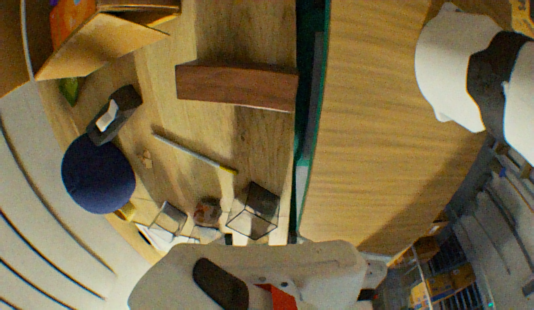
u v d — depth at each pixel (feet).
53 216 0.896
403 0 0.432
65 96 0.900
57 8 0.281
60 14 0.307
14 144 0.512
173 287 0.191
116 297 1.429
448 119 0.643
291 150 1.043
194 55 0.789
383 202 1.050
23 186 0.580
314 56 2.466
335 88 0.708
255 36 0.720
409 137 0.774
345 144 0.851
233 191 1.294
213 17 0.677
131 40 0.547
